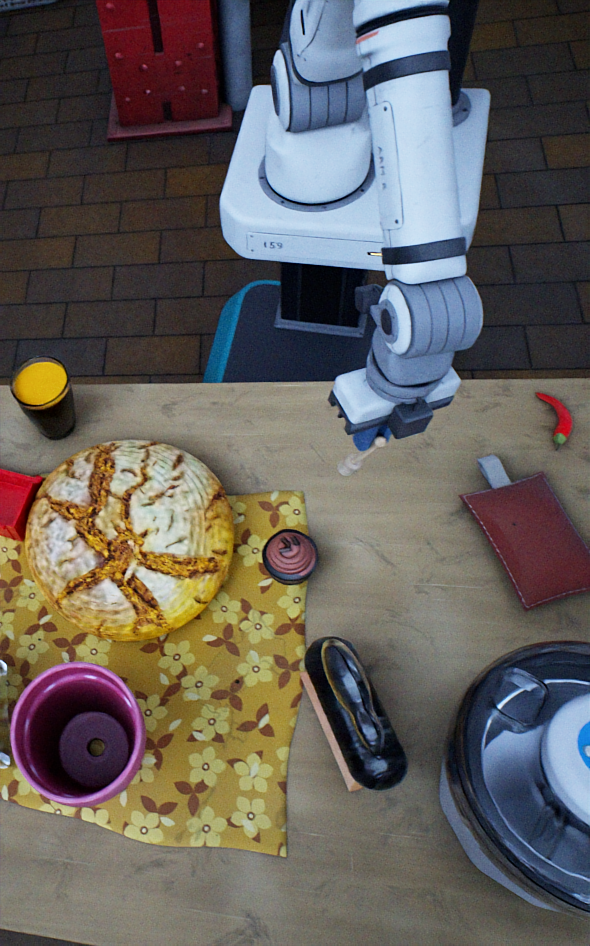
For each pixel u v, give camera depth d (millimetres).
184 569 1030
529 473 1049
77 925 918
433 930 841
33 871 956
